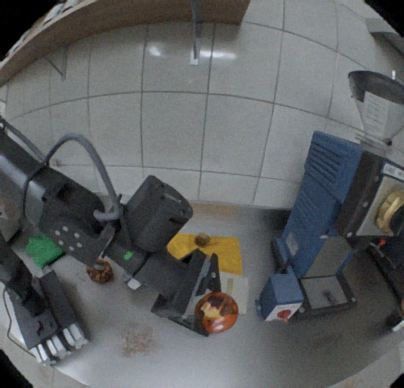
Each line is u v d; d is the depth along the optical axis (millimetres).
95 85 444
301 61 411
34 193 130
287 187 644
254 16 340
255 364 297
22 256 412
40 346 191
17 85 355
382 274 507
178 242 614
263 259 582
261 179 629
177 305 196
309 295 421
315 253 420
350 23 279
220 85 469
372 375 522
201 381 260
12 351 339
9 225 433
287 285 379
